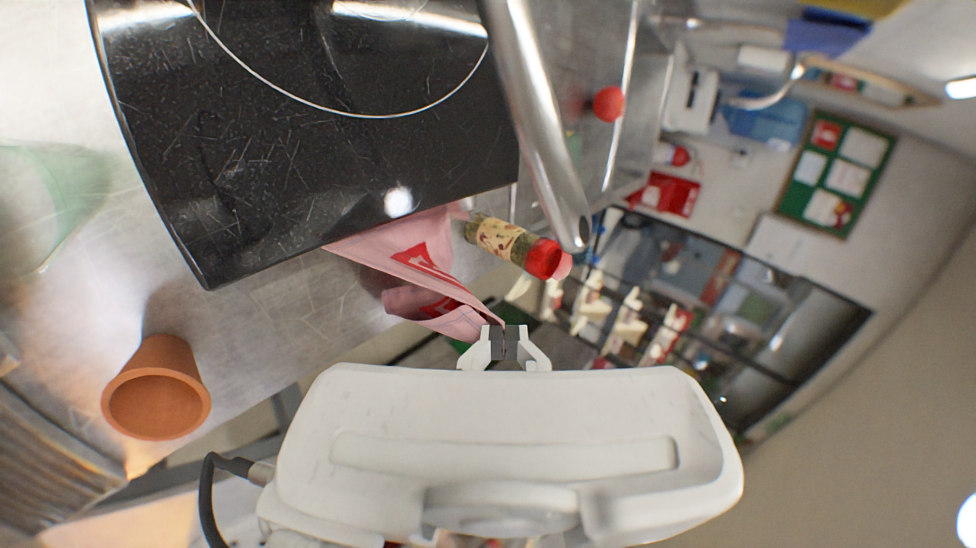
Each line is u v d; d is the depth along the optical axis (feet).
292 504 0.221
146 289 0.386
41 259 0.191
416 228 0.921
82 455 0.262
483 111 0.664
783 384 4.848
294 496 0.226
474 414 0.341
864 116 2.222
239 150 0.331
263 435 3.376
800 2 0.652
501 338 0.518
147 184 0.251
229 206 0.354
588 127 1.522
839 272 3.370
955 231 1.496
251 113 0.320
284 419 2.155
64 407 0.247
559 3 0.905
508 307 6.381
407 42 0.442
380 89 0.457
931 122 1.104
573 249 0.399
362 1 0.346
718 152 4.380
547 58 1.016
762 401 5.904
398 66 0.457
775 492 3.864
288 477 0.243
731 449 0.245
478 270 1.300
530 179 1.326
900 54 0.650
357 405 0.345
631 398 0.350
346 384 0.377
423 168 0.617
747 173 4.135
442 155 0.639
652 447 0.289
